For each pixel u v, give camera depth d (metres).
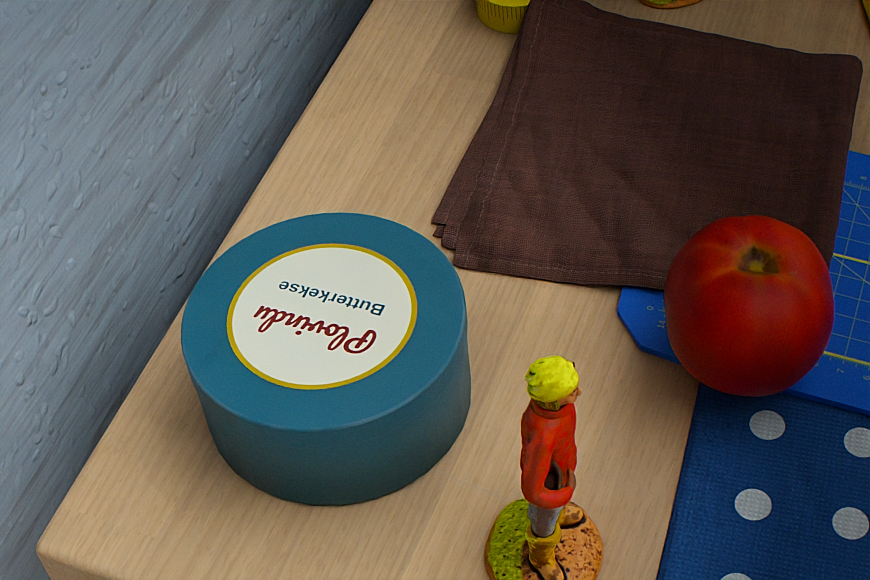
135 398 0.575
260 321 0.518
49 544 0.543
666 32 0.629
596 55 0.626
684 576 0.476
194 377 0.511
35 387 0.574
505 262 0.570
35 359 0.569
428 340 0.497
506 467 0.518
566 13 0.636
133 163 0.594
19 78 0.508
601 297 0.553
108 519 0.544
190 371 0.513
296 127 0.646
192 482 0.545
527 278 0.566
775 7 0.628
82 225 0.572
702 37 0.622
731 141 0.574
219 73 0.637
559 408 0.425
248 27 0.649
